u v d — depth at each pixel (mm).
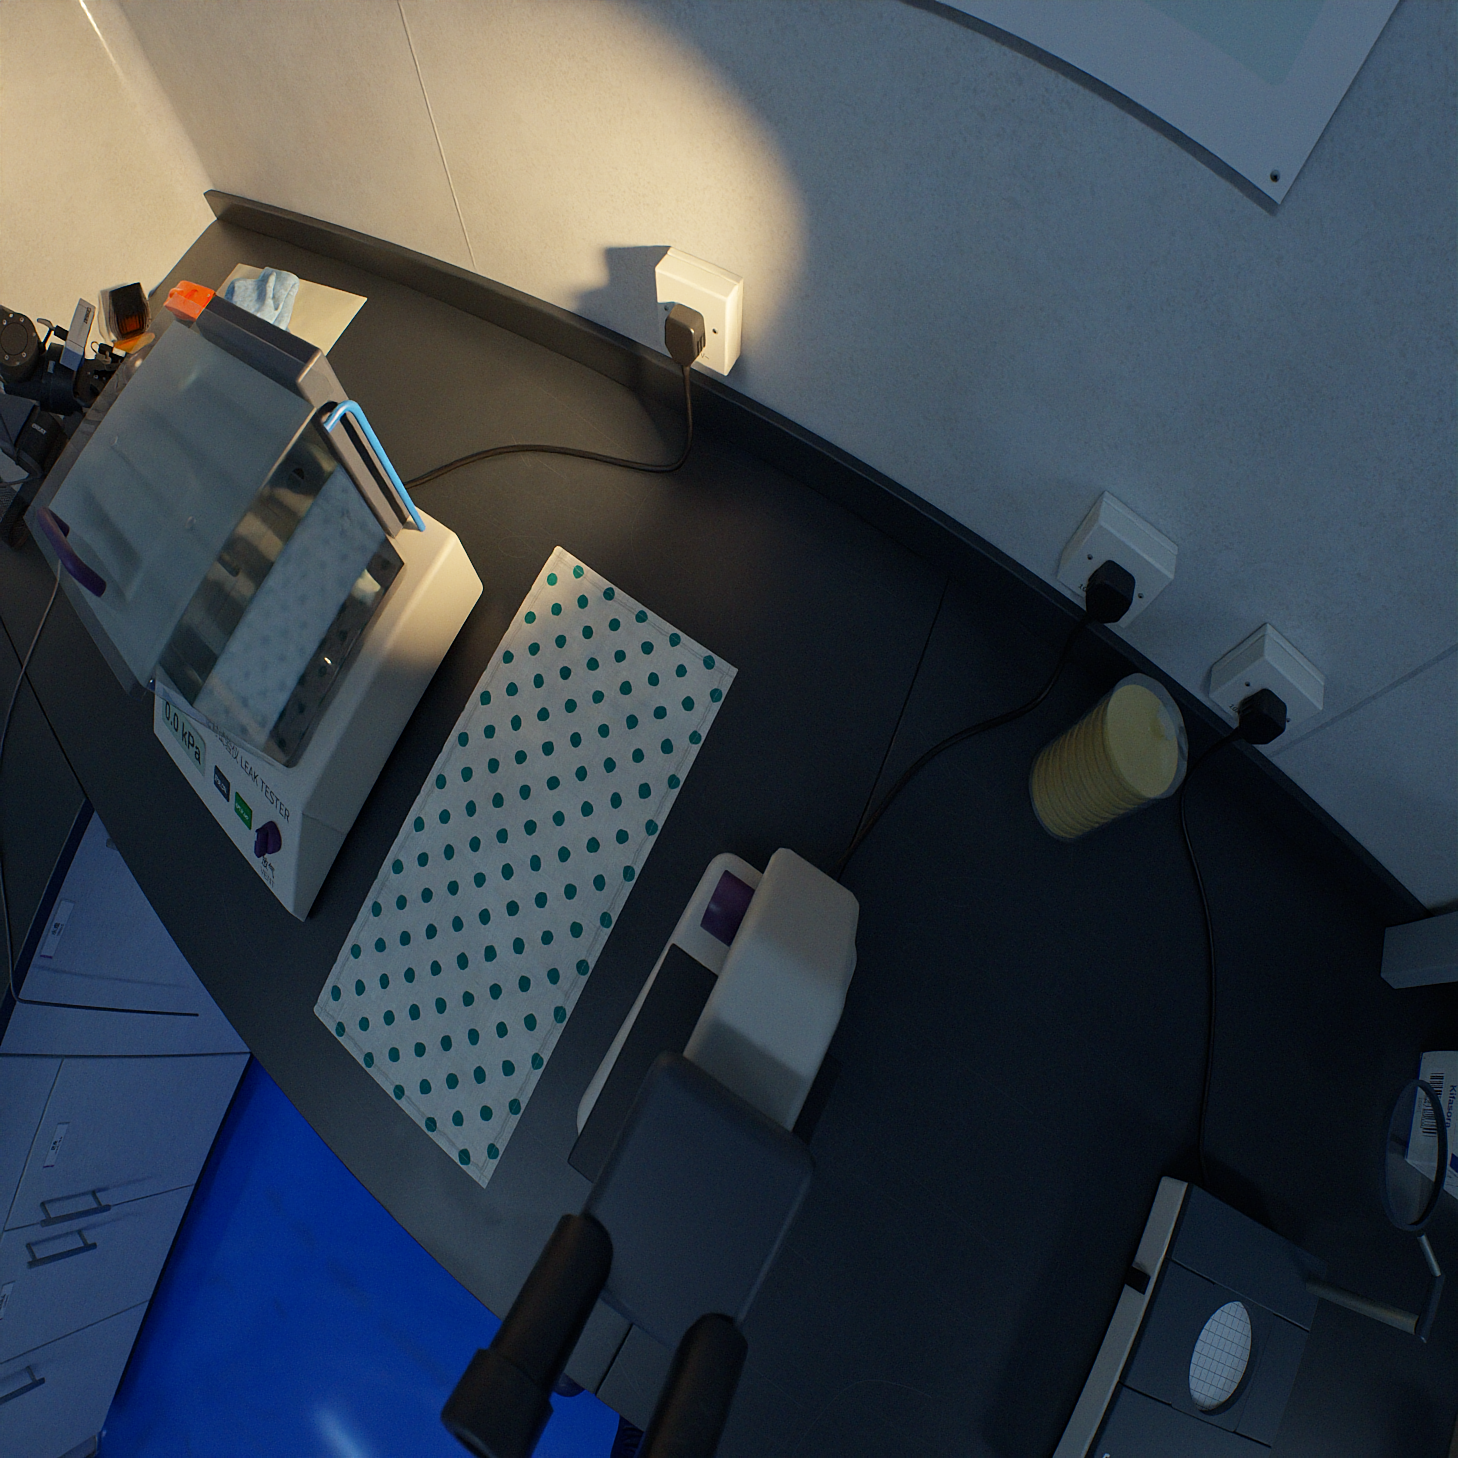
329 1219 1196
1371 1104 462
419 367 792
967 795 601
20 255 655
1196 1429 348
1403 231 194
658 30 399
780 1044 269
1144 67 238
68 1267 747
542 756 625
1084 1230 471
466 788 617
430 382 781
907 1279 472
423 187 678
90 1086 760
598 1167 347
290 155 744
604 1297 210
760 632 657
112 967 770
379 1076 535
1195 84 226
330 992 558
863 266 476
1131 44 234
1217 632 491
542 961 567
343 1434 1033
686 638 657
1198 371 352
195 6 552
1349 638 383
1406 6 133
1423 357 223
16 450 604
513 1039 546
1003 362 461
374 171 694
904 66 333
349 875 594
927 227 416
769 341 601
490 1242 492
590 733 630
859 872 584
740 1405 444
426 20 473
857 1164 507
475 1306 1149
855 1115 520
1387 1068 471
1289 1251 386
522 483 723
